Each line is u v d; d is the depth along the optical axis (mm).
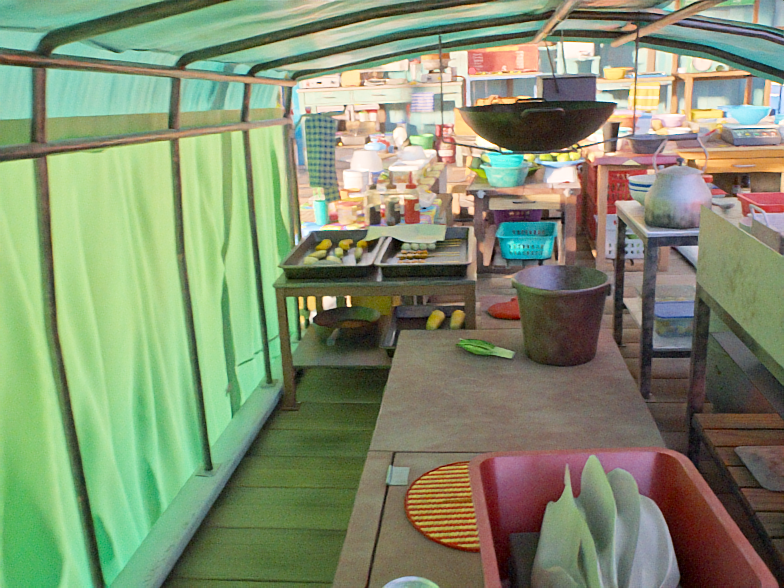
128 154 1567
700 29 2010
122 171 1537
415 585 930
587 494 985
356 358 2401
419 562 1138
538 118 1938
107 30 1102
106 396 1546
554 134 1983
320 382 2563
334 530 1744
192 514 1743
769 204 2297
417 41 2309
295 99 8101
